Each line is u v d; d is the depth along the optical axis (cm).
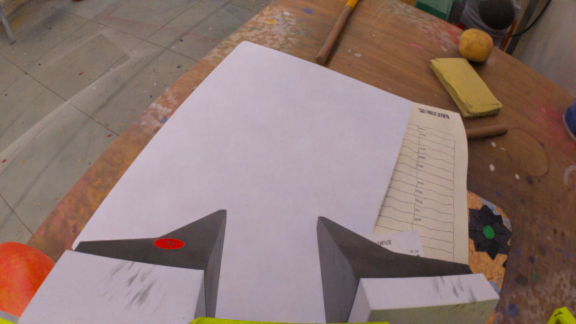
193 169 29.5
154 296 6.8
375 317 7.3
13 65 162.8
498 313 24.0
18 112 141.6
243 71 37.3
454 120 34.8
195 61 168.0
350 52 41.1
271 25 43.1
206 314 8.4
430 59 42.4
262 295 23.6
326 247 12.3
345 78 37.9
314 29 43.3
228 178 28.9
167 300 6.7
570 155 35.5
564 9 83.4
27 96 148.3
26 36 180.5
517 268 26.4
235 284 23.9
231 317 22.5
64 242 24.5
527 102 40.3
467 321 7.7
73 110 144.5
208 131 32.1
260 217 27.1
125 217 26.4
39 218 112.2
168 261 8.3
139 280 7.1
